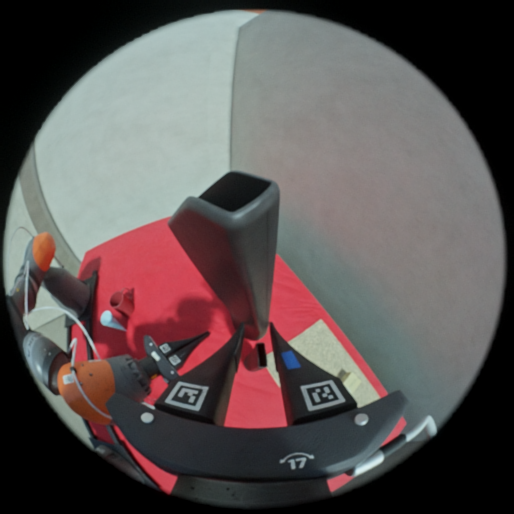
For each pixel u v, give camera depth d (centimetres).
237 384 38.6
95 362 12.2
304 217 85.3
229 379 7.8
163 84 50.0
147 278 63.2
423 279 33.7
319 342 49.1
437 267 27.3
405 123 18.1
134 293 56.7
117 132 60.4
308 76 33.4
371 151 36.8
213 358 9.2
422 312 34.4
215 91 77.4
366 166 41.9
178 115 81.7
